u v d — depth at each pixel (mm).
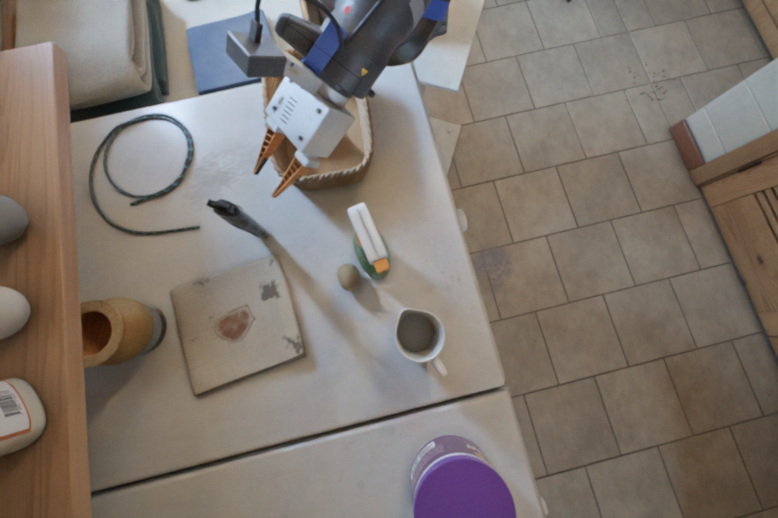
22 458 406
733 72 1828
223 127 686
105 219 642
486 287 1600
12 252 457
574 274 1611
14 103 502
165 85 793
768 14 1807
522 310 1578
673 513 1409
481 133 1760
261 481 557
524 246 1639
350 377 589
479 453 511
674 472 1440
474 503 457
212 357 585
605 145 1744
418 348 594
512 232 1653
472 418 575
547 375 1520
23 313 415
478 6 964
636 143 1746
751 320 1566
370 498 551
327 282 622
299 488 555
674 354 1539
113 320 504
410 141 678
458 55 932
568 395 1503
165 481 558
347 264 589
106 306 507
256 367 581
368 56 396
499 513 454
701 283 1601
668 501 1418
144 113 693
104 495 557
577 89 1810
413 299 615
